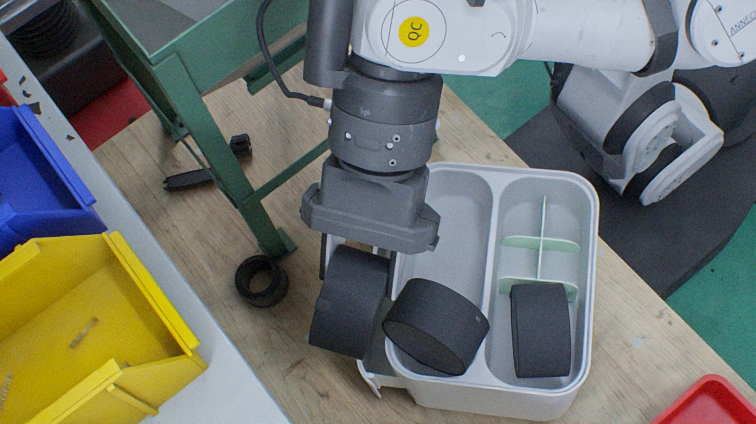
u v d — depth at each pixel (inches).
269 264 43.04
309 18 26.56
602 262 43.36
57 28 58.36
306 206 30.25
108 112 64.15
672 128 54.04
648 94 51.83
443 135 46.99
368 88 26.73
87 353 22.38
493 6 25.28
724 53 27.23
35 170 24.67
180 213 46.64
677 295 74.45
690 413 40.05
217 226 46.13
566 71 53.92
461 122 47.20
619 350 41.57
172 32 36.11
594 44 27.58
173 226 46.37
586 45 27.59
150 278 21.72
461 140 46.77
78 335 22.54
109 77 63.71
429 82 27.35
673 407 38.58
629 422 40.22
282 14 30.93
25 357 22.49
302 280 44.48
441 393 37.52
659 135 53.22
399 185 28.69
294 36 35.95
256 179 47.01
